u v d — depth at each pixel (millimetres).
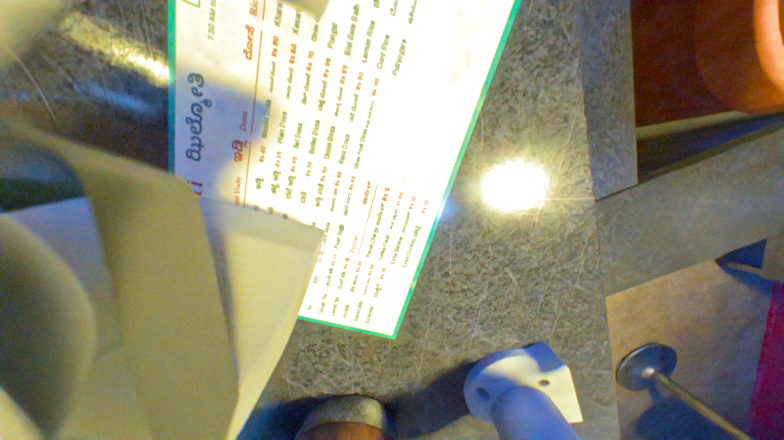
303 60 109
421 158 127
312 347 166
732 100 354
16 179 118
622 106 395
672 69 386
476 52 113
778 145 439
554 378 156
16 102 107
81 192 122
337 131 120
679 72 380
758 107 351
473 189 136
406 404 192
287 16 103
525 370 164
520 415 146
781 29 328
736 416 1482
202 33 103
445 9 107
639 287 1082
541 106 124
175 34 103
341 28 106
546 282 162
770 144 437
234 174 123
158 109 112
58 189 120
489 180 135
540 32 113
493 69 116
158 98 111
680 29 354
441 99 119
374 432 158
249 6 101
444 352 176
